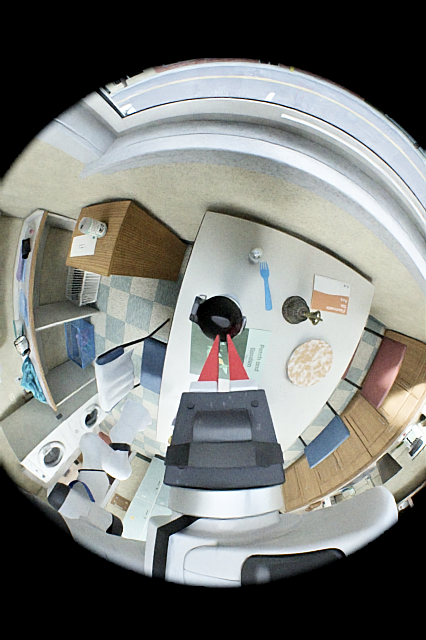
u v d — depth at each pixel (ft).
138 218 1.640
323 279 1.417
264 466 0.183
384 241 0.617
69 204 1.178
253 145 0.408
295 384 1.655
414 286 0.730
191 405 0.325
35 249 1.220
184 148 0.439
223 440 0.215
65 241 2.932
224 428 0.231
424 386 1.197
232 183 0.924
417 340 1.989
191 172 0.842
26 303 1.439
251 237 1.427
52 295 3.153
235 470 0.186
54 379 3.194
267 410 0.305
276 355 1.668
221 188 1.037
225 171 0.778
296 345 1.622
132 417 1.772
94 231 1.215
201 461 0.174
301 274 1.456
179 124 0.365
